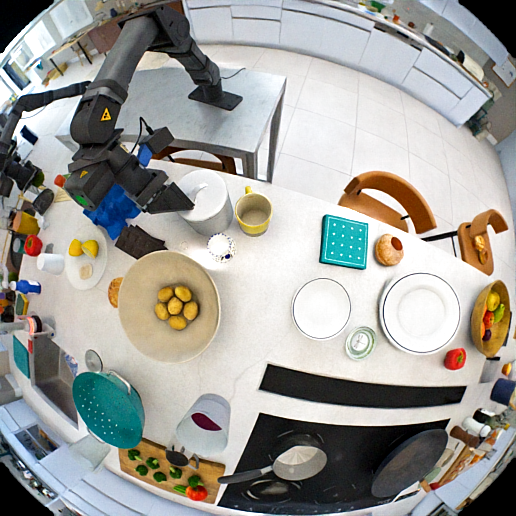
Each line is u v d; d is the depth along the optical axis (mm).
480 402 431
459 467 332
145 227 553
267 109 576
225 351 503
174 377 491
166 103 590
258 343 506
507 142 1390
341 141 1623
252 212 549
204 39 1843
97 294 524
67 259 525
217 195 424
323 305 501
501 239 1491
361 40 1333
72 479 663
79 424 445
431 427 435
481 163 1661
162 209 373
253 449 451
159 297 486
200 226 459
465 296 514
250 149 551
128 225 555
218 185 428
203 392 485
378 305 517
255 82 601
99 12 1076
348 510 372
